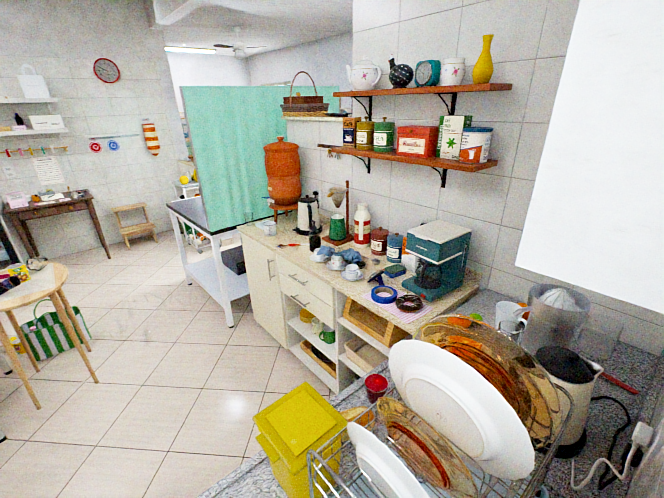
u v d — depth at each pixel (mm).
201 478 1609
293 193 2194
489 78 1145
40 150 3654
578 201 417
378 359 1758
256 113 2236
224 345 2489
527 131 1172
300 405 712
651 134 349
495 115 1239
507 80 1174
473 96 1280
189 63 8028
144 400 2045
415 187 1618
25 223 3700
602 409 887
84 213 4096
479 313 1294
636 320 1088
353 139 1701
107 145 4009
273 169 2109
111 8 3666
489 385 439
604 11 349
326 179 2145
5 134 3255
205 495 713
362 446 470
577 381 708
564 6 998
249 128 2242
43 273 2018
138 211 4482
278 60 7891
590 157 394
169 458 1704
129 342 2552
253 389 2099
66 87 3630
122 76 3915
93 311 2955
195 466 1663
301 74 7391
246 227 2265
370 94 1457
